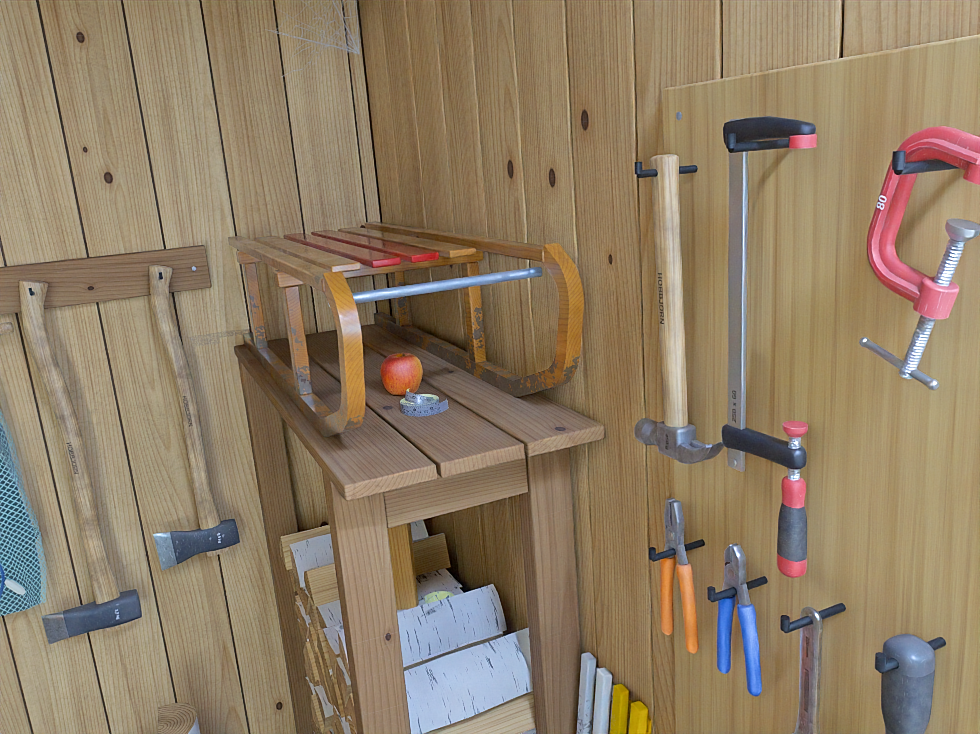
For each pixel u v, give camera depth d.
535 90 1.144
